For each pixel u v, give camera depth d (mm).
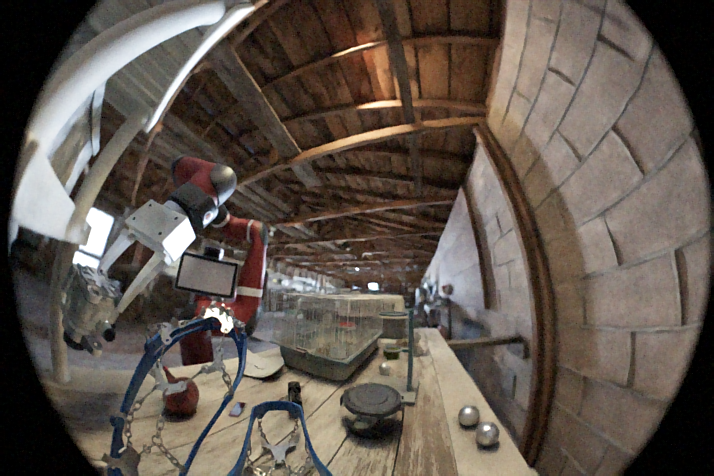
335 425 219
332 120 1893
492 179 1076
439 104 1150
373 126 1788
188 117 1997
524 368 605
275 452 123
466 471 86
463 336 1724
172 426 84
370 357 627
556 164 438
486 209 1260
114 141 110
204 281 510
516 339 711
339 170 2944
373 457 143
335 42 941
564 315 413
